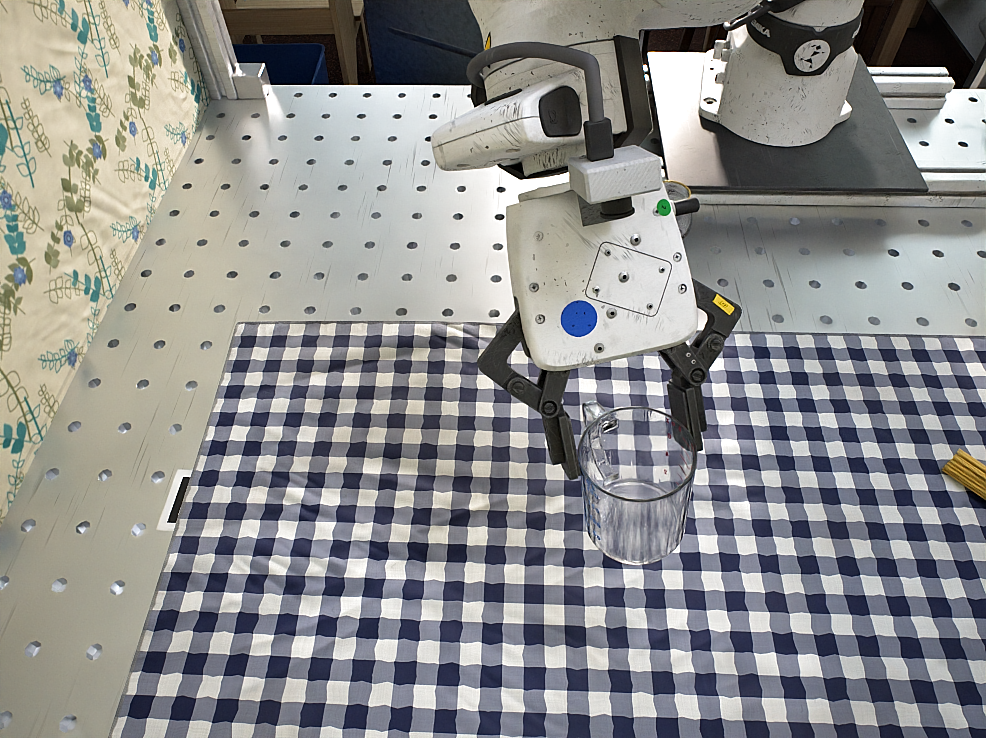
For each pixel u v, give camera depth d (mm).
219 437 694
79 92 742
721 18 390
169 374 743
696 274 815
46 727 540
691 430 433
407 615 586
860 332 758
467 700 545
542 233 399
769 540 618
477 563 611
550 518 635
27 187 667
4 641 580
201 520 640
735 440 680
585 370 734
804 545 615
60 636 581
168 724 539
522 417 701
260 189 930
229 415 709
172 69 934
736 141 887
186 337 773
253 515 643
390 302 798
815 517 630
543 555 614
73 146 734
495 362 425
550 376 421
